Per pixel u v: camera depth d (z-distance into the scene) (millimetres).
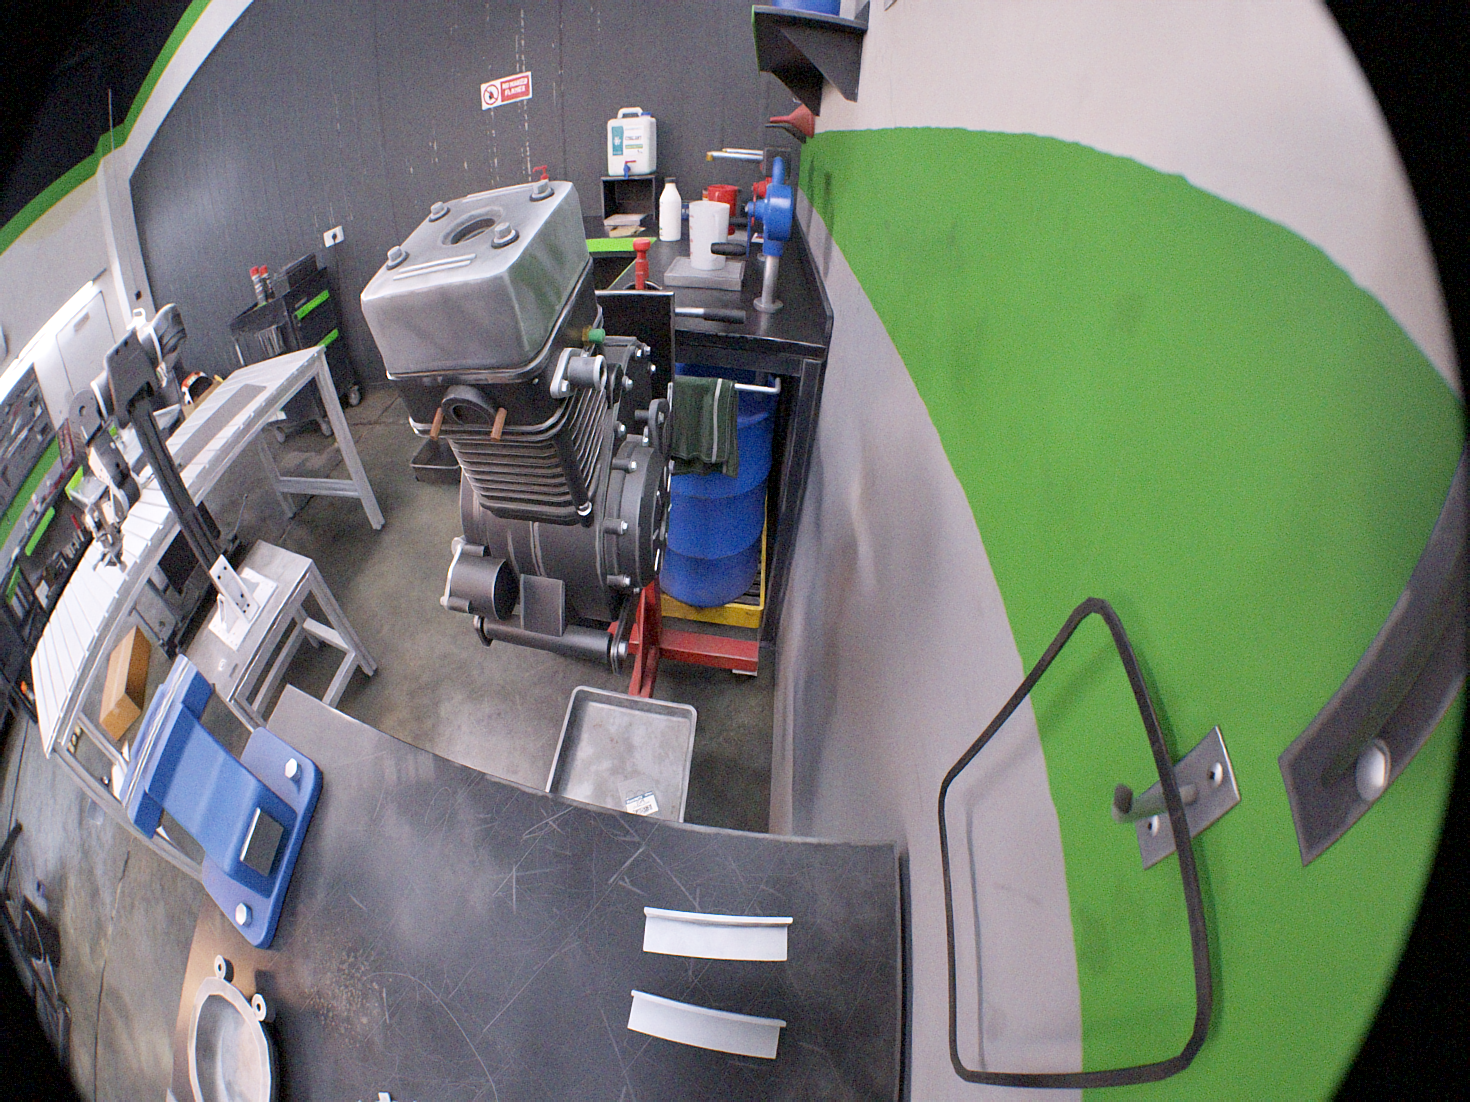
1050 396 184
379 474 2011
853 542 599
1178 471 99
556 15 1292
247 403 967
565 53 1423
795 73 988
